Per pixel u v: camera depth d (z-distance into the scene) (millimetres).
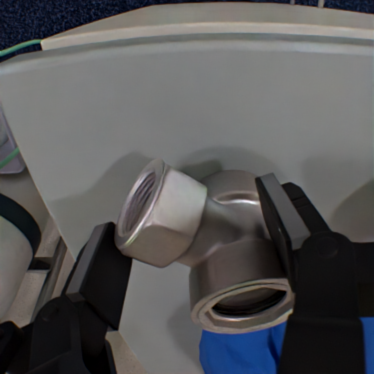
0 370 55
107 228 97
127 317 216
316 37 99
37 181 120
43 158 112
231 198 110
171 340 257
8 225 303
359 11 716
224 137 111
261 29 110
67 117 100
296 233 62
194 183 88
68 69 88
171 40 90
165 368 332
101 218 138
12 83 89
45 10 678
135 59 88
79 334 61
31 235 336
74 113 100
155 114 103
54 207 131
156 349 275
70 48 97
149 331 239
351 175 128
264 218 99
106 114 101
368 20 173
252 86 97
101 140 108
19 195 339
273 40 89
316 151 118
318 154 119
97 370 66
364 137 113
